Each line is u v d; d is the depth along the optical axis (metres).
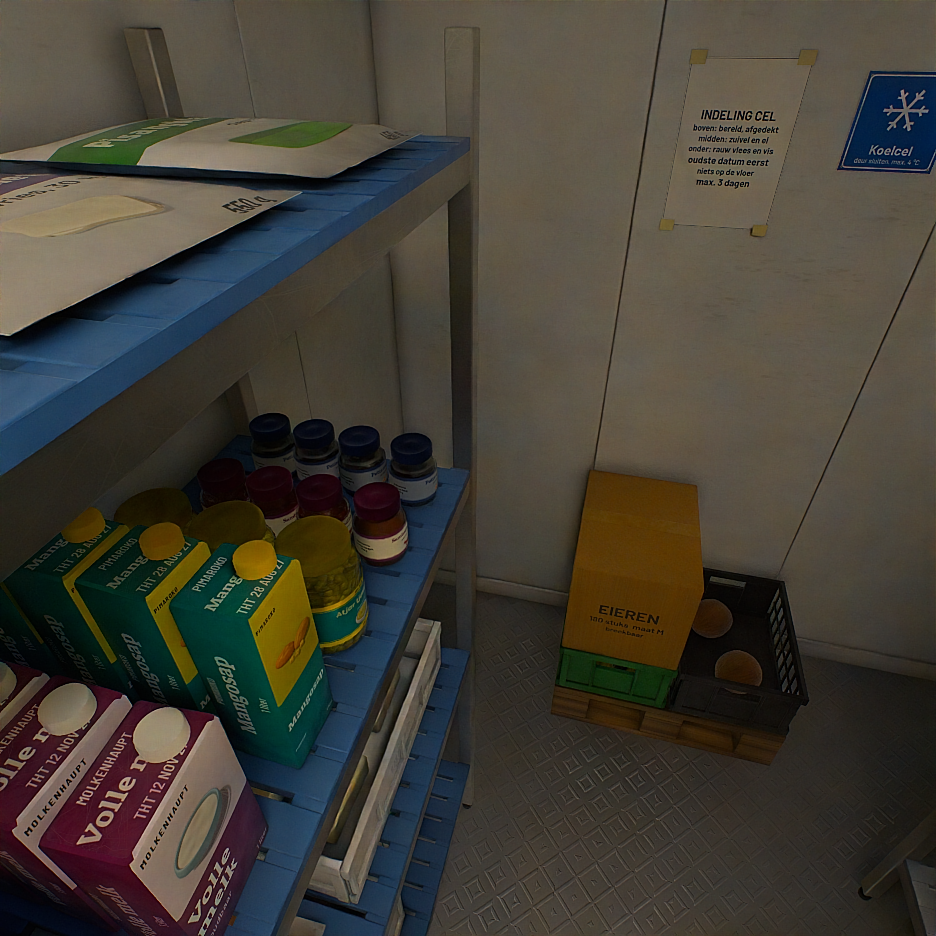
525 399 1.640
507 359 1.583
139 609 0.432
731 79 1.120
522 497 1.847
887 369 1.352
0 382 0.205
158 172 0.459
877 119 1.099
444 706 1.049
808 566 1.723
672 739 1.677
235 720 0.502
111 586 0.437
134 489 0.785
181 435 0.857
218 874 0.412
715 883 1.415
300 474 0.824
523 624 2.021
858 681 1.841
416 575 0.716
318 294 0.362
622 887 1.410
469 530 0.954
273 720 0.482
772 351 1.394
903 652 1.819
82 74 0.625
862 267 1.246
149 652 0.467
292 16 0.961
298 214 0.377
